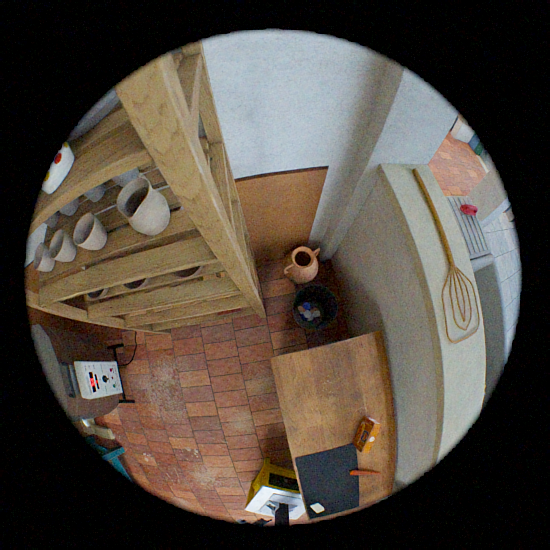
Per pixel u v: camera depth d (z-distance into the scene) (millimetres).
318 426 819
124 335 1683
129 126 209
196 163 217
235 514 1231
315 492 718
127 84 96
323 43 321
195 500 1274
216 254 456
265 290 1757
